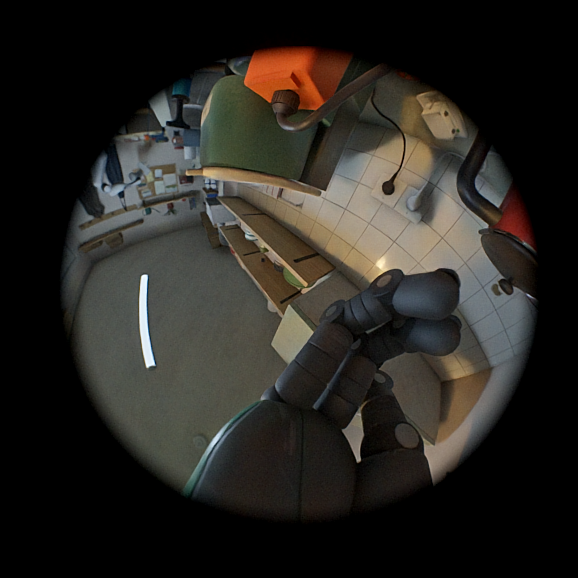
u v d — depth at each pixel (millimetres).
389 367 258
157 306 739
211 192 1196
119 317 437
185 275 1084
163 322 696
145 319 586
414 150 129
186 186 1123
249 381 731
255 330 1029
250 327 1030
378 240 335
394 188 208
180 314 821
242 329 990
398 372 252
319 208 433
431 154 105
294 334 363
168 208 1065
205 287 1105
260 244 642
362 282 439
